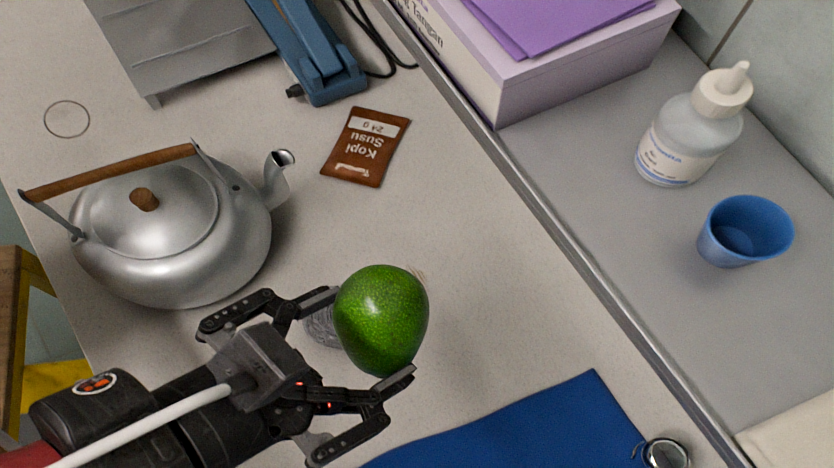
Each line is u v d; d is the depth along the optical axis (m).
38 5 1.083
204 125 1.003
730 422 0.430
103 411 0.434
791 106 0.477
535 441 0.838
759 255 0.452
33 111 1.015
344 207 0.954
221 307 0.905
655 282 0.463
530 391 0.861
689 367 0.442
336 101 1.015
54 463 0.393
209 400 0.412
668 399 0.856
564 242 0.468
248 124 1.003
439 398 0.859
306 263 0.925
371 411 0.537
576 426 0.844
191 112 1.011
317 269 0.922
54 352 1.774
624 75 0.515
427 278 0.916
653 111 0.510
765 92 0.491
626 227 0.477
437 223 0.944
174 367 0.878
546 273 0.916
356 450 0.839
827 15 0.415
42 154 0.989
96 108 1.015
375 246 0.933
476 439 0.838
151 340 0.890
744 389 0.437
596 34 0.451
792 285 0.461
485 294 0.907
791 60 0.456
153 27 1.011
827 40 0.424
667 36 0.533
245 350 0.440
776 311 0.455
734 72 0.385
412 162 0.978
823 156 0.476
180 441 0.471
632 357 0.875
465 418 0.850
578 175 0.492
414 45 0.523
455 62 0.495
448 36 0.480
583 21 0.448
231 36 1.005
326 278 0.917
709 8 0.495
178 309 0.905
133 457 0.440
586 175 0.492
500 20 0.449
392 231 0.940
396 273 0.552
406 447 0.836
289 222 0.947
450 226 0.942
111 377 0.457
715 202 0.483
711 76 0.404
